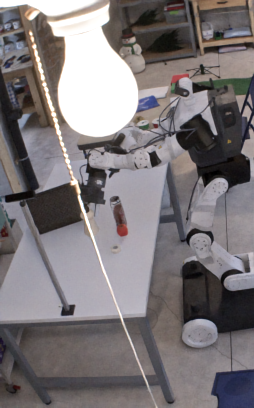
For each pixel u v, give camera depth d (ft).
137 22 21.471
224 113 7.489
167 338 10.084
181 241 12.289
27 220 6.449
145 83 20.409
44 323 7.617
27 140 18.094
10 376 9.768
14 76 17.420
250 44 22.554
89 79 1.084
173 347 9.889
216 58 21.575
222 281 9.709
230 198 13.347
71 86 1.095
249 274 9.539
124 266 8.159
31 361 10.027
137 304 7.479
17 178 14.573
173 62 21.927
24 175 14.978
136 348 9.987
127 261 8.242
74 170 10.764
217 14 20.621
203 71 20.139
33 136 18.265
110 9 21.827
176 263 11.734
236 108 7.446
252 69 20.022
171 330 10.230
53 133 18.125
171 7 20.808
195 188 8.918
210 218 8.868
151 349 7.910
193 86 8.156
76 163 10.988
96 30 1.062
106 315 7.396
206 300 9.850
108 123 1.146
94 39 1.065
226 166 8.193
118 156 7.767
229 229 12.391
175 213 11.759
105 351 10.022
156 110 12.620
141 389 9.211
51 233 9.135
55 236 9.046
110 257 8.377
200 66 20.002
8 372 9.195
